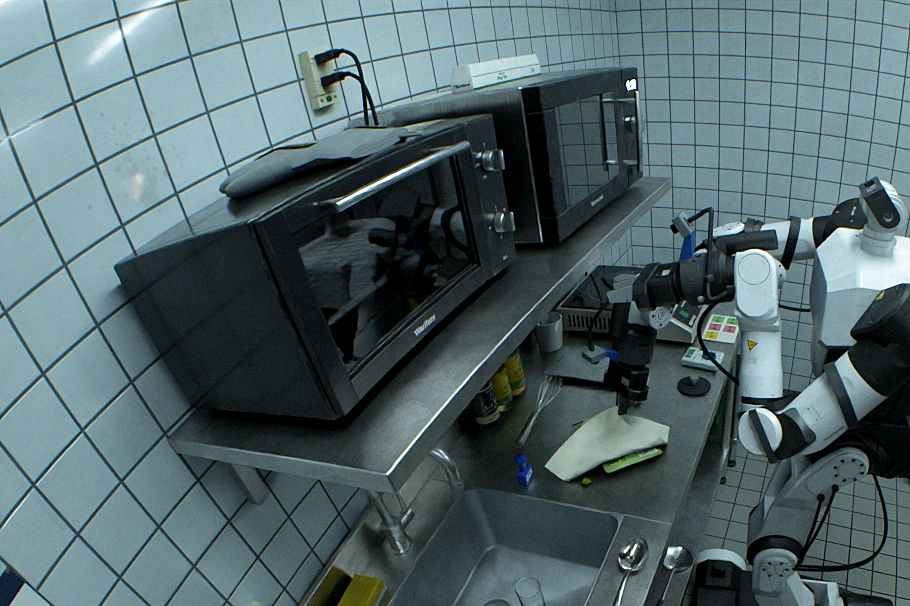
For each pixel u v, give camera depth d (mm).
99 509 536
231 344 494
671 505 1156
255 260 392
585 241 859
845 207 887
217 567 765
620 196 1036
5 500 394
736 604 1780
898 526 2175
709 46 1444
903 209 656
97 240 412
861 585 2011
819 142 1634
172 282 435
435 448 838
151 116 393
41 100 239
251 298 432
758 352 817
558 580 1301
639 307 845
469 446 1321
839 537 2158
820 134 1606
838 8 1179
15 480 403
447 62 855
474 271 694
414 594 1118
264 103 544
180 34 353
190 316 473
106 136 350
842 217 884
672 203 2037
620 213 953
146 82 356
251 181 447
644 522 1132
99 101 312
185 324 486
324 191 411
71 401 457
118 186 404
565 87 669
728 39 1402
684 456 1246
